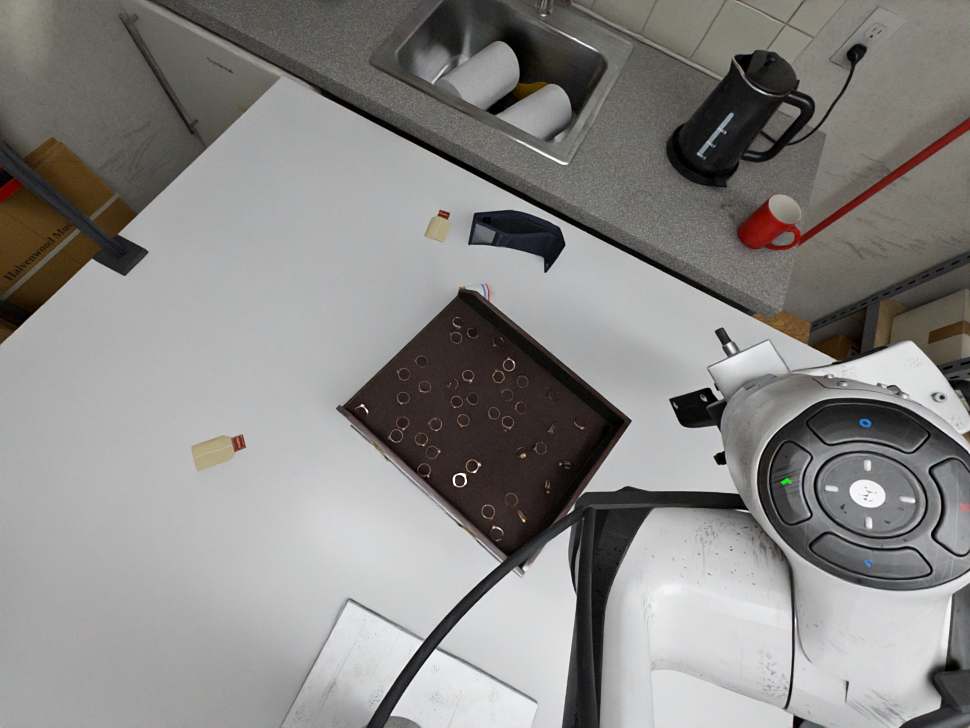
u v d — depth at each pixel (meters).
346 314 0.779
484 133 0.961
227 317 0.744
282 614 0.616
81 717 0.549
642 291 0.894
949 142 1.003
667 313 0.885
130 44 1.165
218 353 0.721
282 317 0.759
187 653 0.585
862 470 0.160
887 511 0.155
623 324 0.861
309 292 0.782
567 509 0.546
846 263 1.438
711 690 0.668
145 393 0.684
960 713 0.161
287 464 0.681
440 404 0.608
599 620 0.206
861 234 1.335
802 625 0.190
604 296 0.876
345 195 0.861
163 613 0.596
